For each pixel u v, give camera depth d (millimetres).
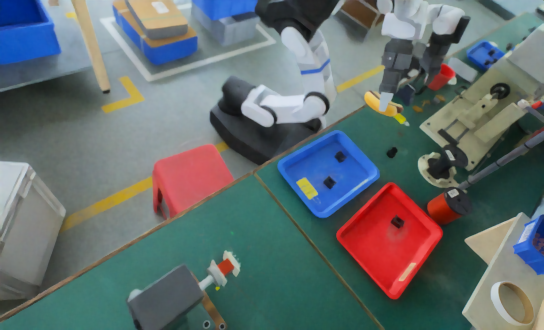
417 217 967
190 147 1789
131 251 706
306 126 1862
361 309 766
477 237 928
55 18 1844
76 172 1532
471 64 1682
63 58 1686
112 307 636
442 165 1061
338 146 1064
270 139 1759
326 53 1380
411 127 1232
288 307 724
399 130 1192
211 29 2415
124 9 2074
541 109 1595
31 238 1153
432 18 1190
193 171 1192
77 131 1661
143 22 1895
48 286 1237
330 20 3069
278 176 930
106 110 1785
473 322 600
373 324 752
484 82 1320
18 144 1537
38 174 1479
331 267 818
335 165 1011
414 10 785
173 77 2072
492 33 2013
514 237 748
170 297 389
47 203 1256
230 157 1821
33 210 1153
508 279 673
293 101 1596
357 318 751
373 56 2888
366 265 835
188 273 411
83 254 1334
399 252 885
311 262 802
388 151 1100
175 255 726
